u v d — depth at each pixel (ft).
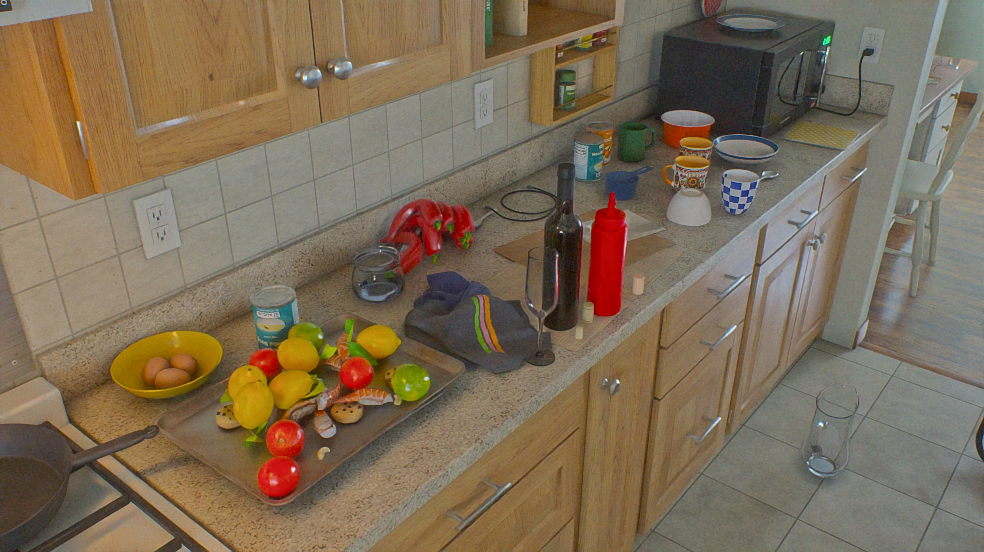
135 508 4.007
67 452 3.917
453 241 6.441
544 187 7.380
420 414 4.584
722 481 8.445
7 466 4.035
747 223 6.743
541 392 4.770
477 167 6.976
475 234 6.550
